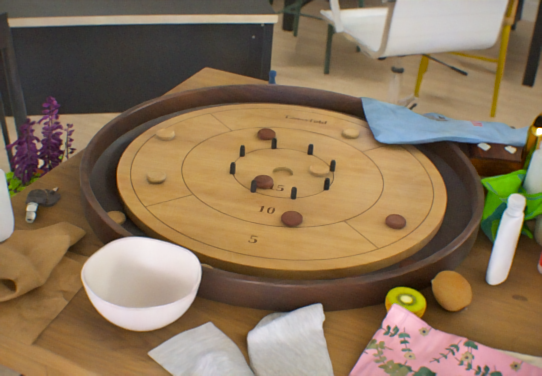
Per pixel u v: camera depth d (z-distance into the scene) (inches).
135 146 52.96
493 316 40.91
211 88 60.52
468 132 55.54
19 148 55.02
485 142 55.48
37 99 82.65
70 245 43.46
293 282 39.75
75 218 46.70
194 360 36.51
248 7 83.59
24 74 80.95
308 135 56.02
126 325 36.63
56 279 41.33
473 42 108.34
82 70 81.98
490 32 108.35
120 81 83.43
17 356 40.40
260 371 35.86
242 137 55.09
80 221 46.46
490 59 139.31
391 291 40.26
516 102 142.48
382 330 38.59
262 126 56.82
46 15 78.02
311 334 38.77
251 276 39.99
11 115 83.00
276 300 40.05
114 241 40.09
